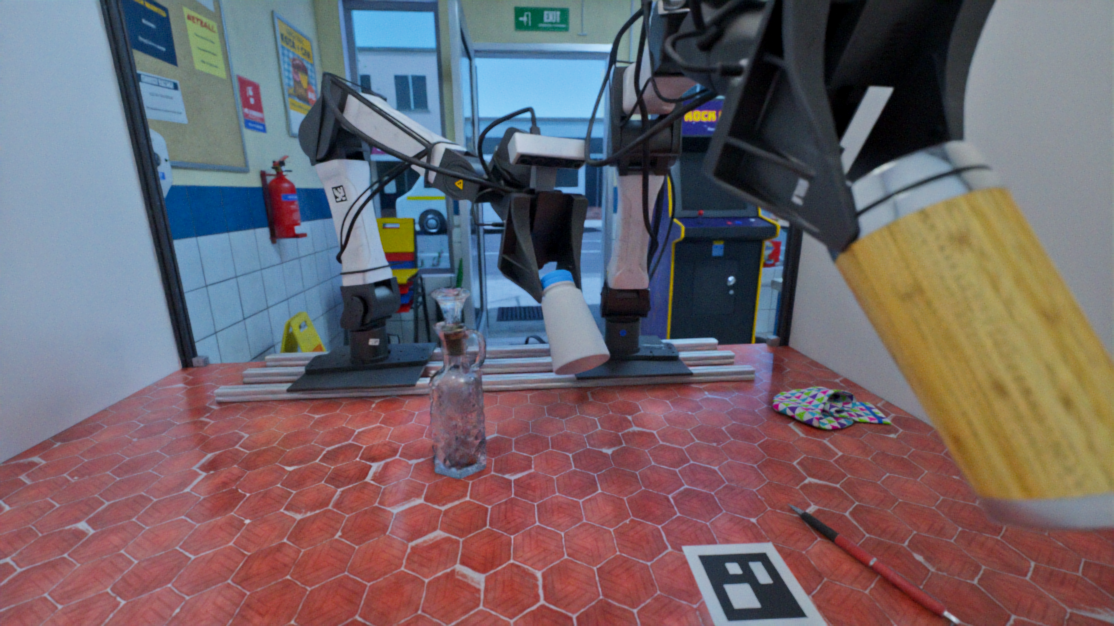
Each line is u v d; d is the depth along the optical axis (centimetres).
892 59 22.7
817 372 78.7
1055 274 15.7
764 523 43.2
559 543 40.9
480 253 319.6
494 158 57.1
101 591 36.3
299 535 42.1
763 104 21.9
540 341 194.0
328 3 288.9
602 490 48.1
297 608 34.7
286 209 222.8
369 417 64.2
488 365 78.9
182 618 34.0
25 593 36.2
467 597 35.5
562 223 53.6
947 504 45.5
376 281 75.7
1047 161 46.6
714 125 268.3
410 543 41.1
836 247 19.3
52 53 61.2
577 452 55.2
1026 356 14.9
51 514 45.2
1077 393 14.3
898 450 55.0
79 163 64.6
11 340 55.3
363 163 70.8
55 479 50.8
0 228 54.5
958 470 51.0
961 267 16.1
